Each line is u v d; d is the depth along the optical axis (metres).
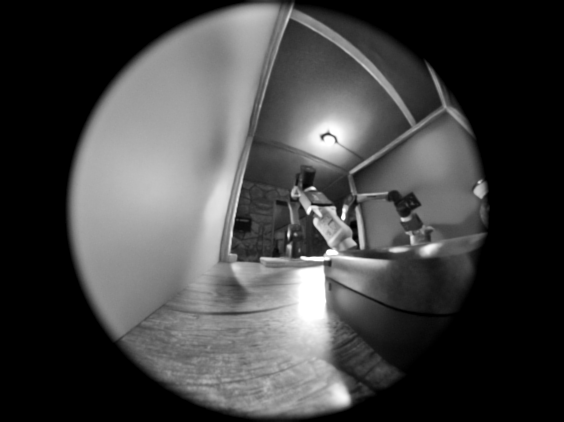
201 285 0.156
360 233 0.894
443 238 0.336
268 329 0.077
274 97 0.913
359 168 0.977
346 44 0.226
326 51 0.478
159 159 0.064
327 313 0.102
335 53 0.478
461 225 0.256
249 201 2.323
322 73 0.651
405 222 0.404
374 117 0.921
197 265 0.187
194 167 0.129
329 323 0.082
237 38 0.078
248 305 0.120
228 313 0.095
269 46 0.263
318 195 0.384
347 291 0.083
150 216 0.065
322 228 0.310
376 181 0.828
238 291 0.162
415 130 0.466
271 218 2.365
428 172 0.437
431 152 0.405
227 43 0.069
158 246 0.077
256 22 0.087
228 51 0.081
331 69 0.604
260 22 0.097
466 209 0.237
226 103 0.161
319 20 0.283
